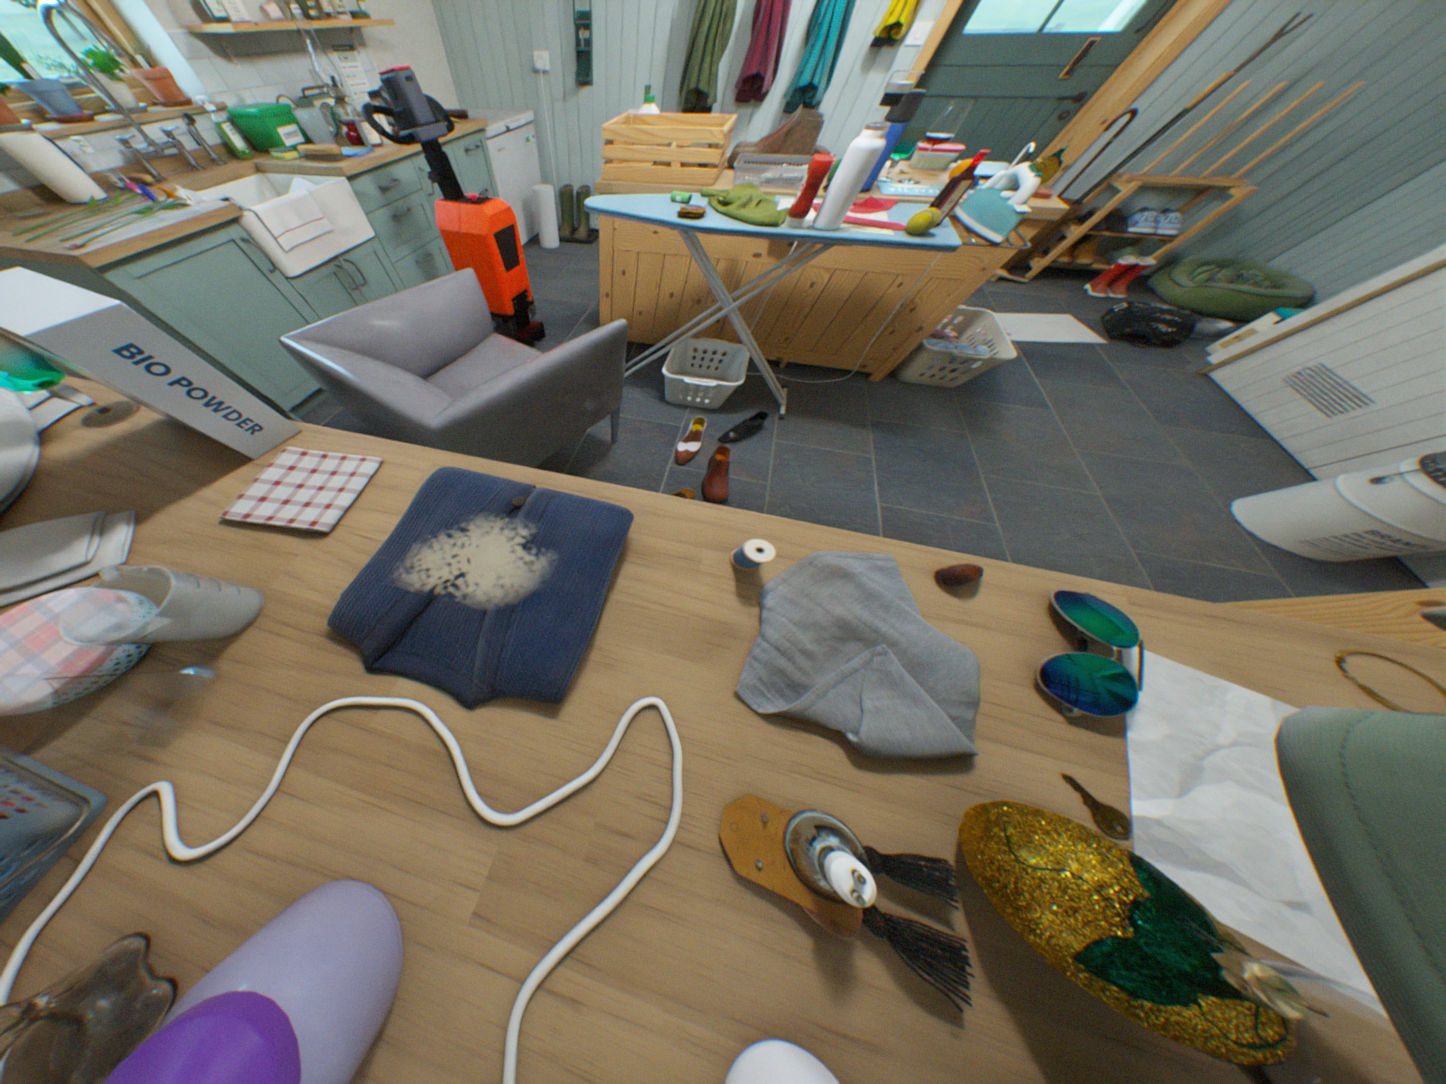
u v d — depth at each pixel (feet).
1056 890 0.626
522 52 7.635
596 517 1.201
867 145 2.676
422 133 4.257
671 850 0.826
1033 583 1.190
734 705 0.995
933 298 4.782
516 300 6.111
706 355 5.972
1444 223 5.885
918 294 4.784
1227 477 4.843
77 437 1.680
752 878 0.778
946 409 5.733
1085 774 0.895
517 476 1.498
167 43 4.525
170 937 0.759
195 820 0.869
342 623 1.088
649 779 0.902
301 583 1.229
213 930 0.764
